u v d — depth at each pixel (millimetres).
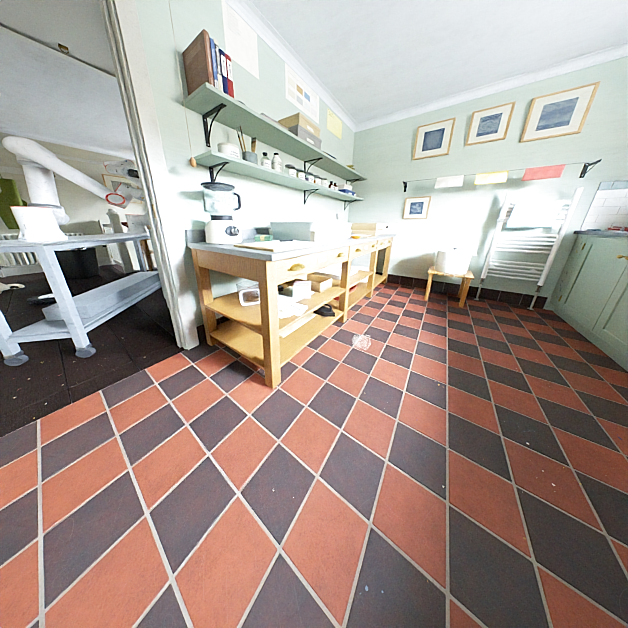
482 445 618
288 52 1225
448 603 360
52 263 852
